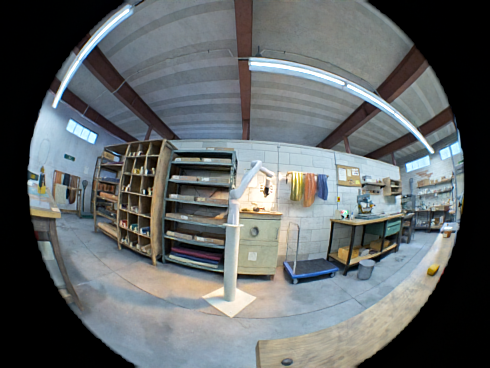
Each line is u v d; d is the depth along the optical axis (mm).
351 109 1812
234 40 970
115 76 954
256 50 1121
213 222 1611
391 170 2127
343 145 3317
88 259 596
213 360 206
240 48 914
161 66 1208
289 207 2032
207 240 1589
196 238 1596
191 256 1534
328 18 381
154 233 1434
